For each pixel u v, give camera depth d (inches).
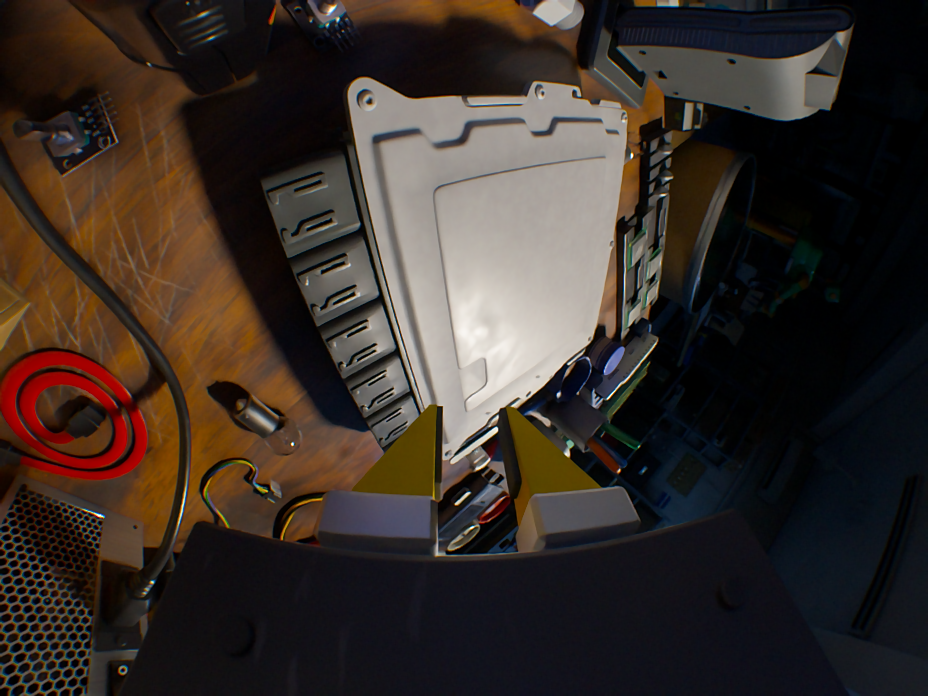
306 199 3.43
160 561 2.91
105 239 2.42
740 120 91.14
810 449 111.43
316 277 4.06
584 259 8.19
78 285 2.28
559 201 6.34
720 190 24.74
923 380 45.26
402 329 5.49
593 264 8.67
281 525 7.63
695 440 140.46
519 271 6.63
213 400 4.97
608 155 6.70
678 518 121.69
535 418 15.37
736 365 154.76
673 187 28.32
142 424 3.83
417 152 3.90
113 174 2.13
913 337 49.22
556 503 2.39
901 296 75.58
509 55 5.17
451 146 4.20
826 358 132.42
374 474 2.53
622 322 15.34
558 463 2.95
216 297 4.27
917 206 61.43
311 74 3.44
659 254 14.08
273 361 5.60
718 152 26.28
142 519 4.30
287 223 3.41
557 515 2.28
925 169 52.43
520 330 7.78
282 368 5.81
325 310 4.36
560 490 2.62
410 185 4.11
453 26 4.19
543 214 6.23
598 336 15.20
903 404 52.56
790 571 67.27
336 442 7.82
